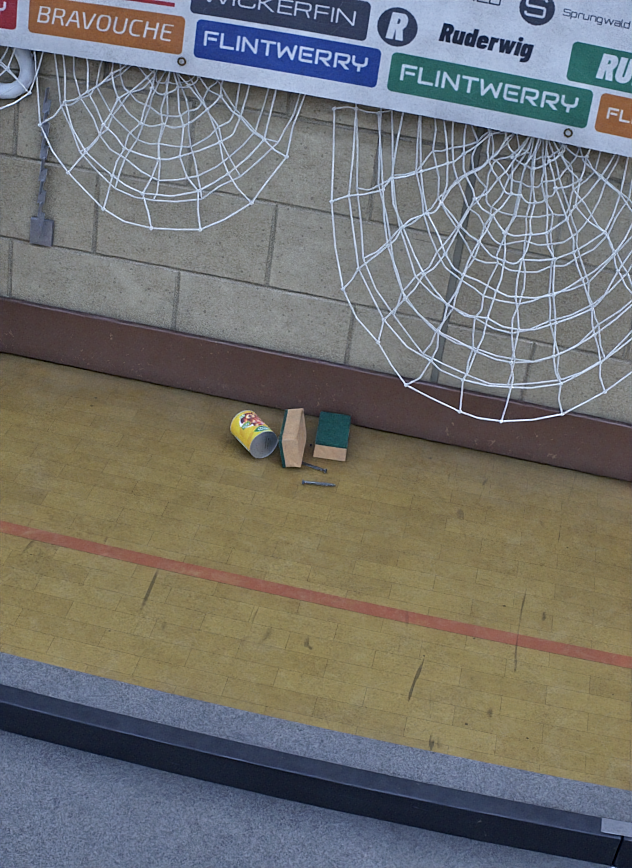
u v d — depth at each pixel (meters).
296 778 2.530
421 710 2.824
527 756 2.745
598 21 2.990
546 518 3.465
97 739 2.571
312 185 3.431
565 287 3.443
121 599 2.995
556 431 3.617
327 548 3.247
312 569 3.173
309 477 3.483
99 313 3.707
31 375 3.718
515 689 2.912
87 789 2.515
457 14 3.035
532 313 3.492
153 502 3.309
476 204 3.380
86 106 3.371
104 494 3.309
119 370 3.757
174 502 3.320
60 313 3.704
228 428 3.624
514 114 3.127
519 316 3.503
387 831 2.526
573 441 3.622
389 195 3.408
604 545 3.398
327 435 3.567
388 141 3.341
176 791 2.543
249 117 3.372
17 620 2.890
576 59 3.041
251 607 3.032
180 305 3.654
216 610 3.008
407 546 3.293
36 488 3.293
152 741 2.548
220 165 3.446
